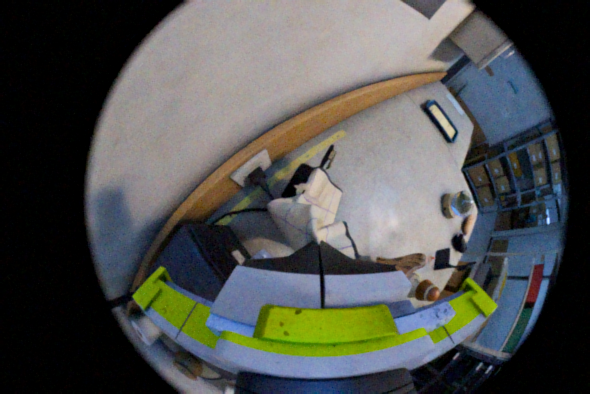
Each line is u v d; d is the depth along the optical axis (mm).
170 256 104
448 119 467
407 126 401
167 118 69
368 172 338
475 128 1310
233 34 52
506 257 585
